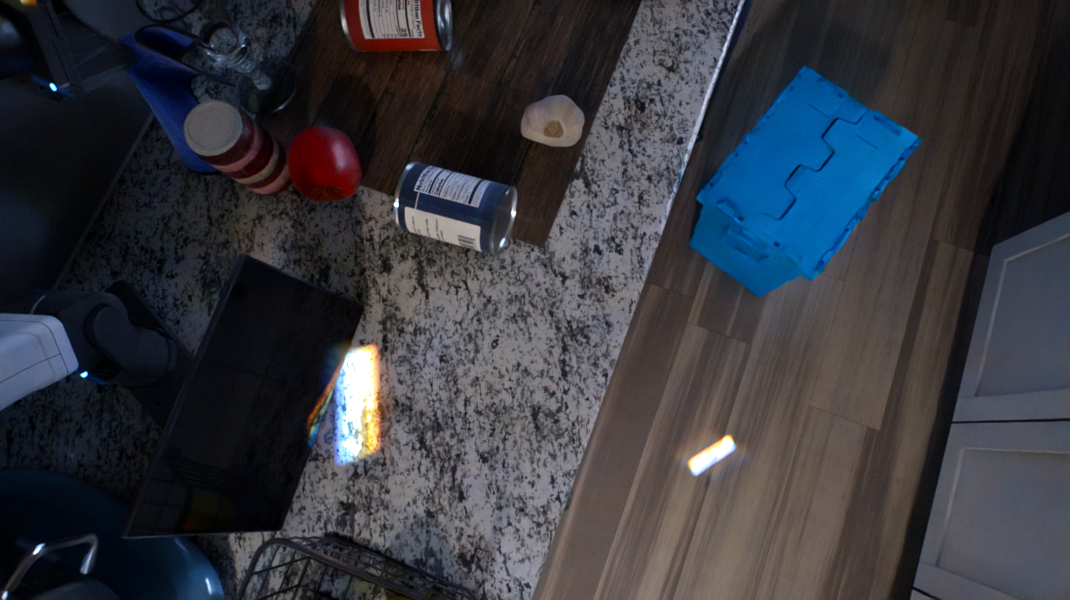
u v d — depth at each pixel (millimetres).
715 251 1484
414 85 699
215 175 692
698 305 1539
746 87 1673
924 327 1488
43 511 578
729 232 1292
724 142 1639
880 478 1413
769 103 1657
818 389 1470
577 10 708
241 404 519
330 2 735
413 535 584
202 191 688
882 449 1428
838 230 1197
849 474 1420
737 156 1247
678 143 662
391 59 710
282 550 589
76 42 490
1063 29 1650
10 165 586
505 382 613
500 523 581
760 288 1478
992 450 1178
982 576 1086
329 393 607
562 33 702
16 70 444
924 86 1638
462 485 592
